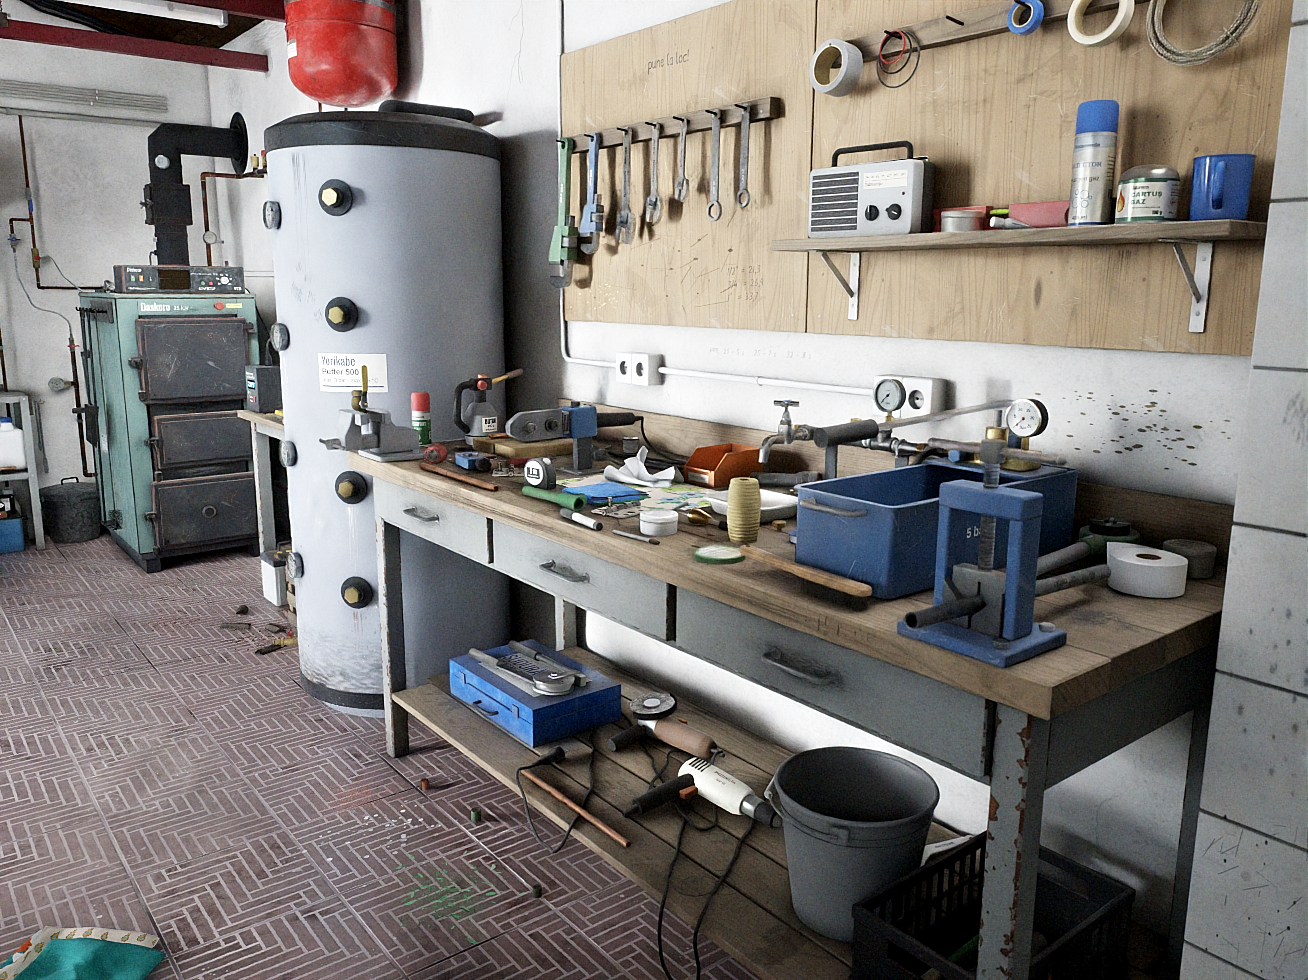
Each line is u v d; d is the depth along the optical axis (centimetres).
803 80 221.7
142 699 327.0
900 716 136.9
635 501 210.4
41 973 192.5
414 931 210.3
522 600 350.7
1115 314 173.2
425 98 364.2
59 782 272.3
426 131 281.2
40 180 519.9
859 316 217.0
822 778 194.3
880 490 169.1
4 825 250.6
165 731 303.7
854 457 222.4
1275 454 127.8
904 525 144.0
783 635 153.1
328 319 286.5
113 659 361.7
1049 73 177.5
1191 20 158.3
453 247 292.1
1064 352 183.5
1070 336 180.0
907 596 147.3
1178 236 148.5
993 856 129.4
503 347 322.2
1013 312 188.3
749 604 153.2
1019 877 127.2
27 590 442.4
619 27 272.9
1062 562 157.4
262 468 427.4
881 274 211.1
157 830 248.6
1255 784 134.3
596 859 237.0
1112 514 177.5
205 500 471.8
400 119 278.7
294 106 464.6
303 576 311.6
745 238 241.4
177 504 464.4
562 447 267.8
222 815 255.8
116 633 388.6
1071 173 176.4
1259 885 135.4
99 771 278.6
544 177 309.7
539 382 325.6
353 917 214.8
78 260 535.8
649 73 262.1
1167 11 161.0
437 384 295.4
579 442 243.0
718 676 271.6
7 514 508.6
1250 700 133.6
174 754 288.9
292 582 390.0
